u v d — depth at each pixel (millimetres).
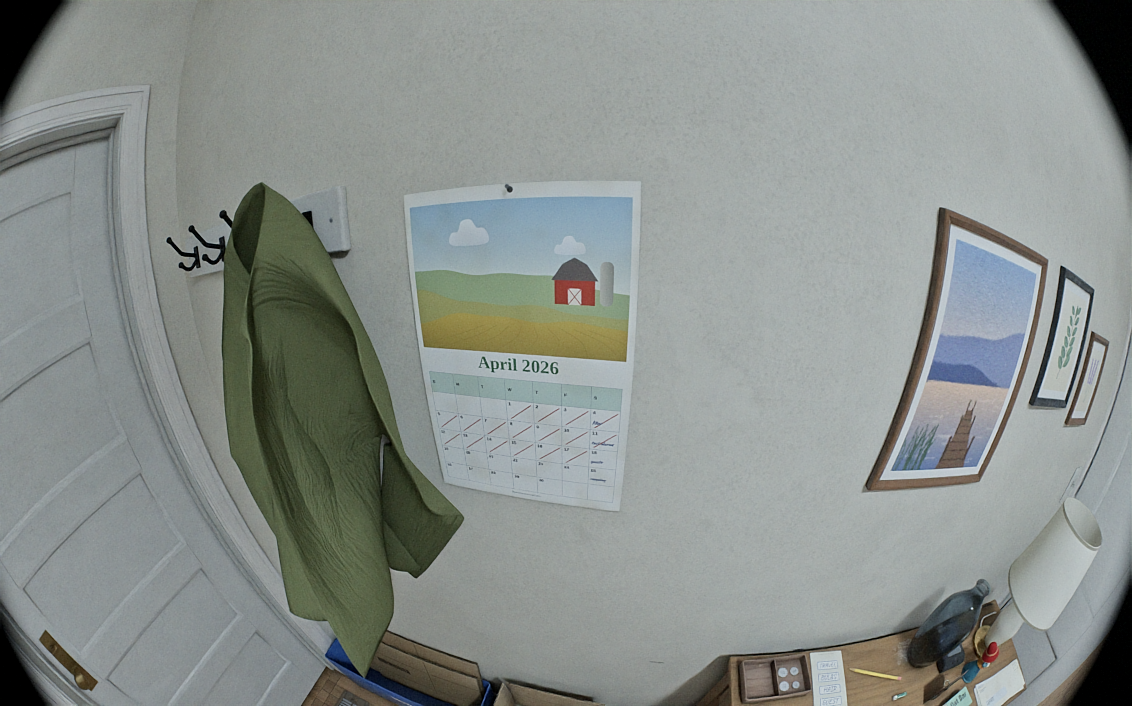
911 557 446
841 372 373
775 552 499
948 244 264
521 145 362
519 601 691
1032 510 319
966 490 369
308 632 934
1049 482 283
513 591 678
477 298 437
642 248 379
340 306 340
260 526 831
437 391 504
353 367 436
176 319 575
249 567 760
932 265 289
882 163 269
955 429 340
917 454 372
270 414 370
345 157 405
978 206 233
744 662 572
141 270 450
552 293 415
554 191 370
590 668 781
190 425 615
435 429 532
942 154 231
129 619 338
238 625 725
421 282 445
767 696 493
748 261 357
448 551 669
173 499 604
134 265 429
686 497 491
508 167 374
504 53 320
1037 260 199
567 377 451
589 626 681
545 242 394
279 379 385
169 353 552
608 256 385
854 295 336
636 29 283
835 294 343
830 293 344
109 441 426
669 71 296
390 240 439
